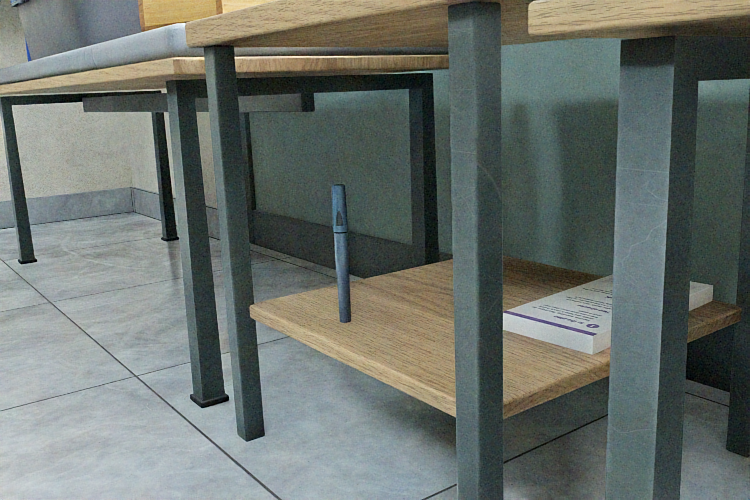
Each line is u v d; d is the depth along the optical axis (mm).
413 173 1085
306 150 1621
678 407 391
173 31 786
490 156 458
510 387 549
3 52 2213
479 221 461
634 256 376
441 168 1269
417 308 755
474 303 473
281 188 1740
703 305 726
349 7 509
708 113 868
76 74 1080
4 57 2217
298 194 1680
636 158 367
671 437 391
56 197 2356
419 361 609
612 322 393
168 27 792
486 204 462
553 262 1098
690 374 928
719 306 721
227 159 751
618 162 376
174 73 784
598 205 1016
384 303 778
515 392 540
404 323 709
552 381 558
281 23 586
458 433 507
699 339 911
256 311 778
